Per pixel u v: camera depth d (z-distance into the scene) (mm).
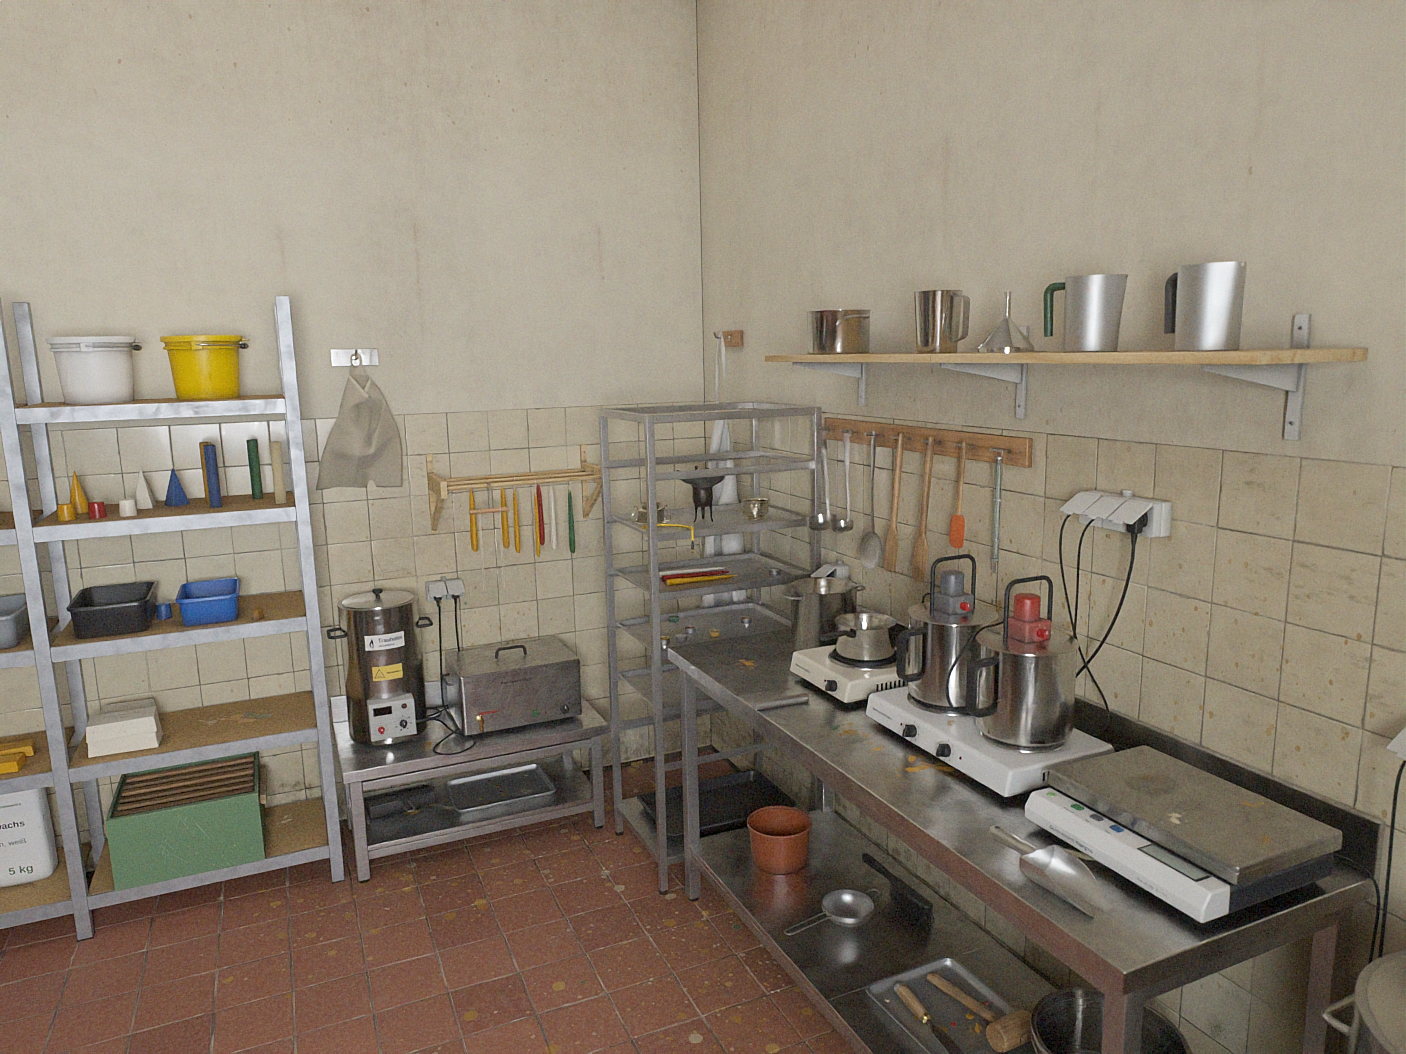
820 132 3023
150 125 3067
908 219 2661
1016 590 2402
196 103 3109
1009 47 2256
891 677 2486
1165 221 1916
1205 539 1898
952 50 2435
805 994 2420
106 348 2839
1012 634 2027
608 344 3802
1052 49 2138
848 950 2513
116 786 3321
